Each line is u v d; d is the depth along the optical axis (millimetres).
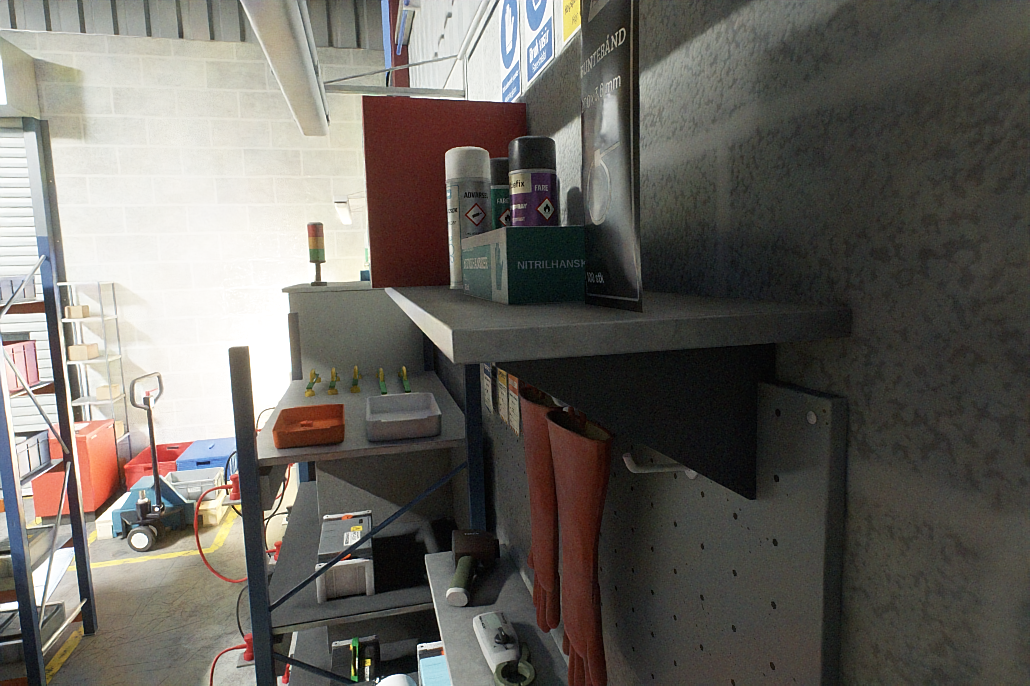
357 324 2616
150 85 5173
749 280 490
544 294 508
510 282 500
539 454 828
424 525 2087
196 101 5271
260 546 1449
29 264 5044
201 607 3426
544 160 784
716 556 532
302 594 1667
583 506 682
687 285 584
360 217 5705
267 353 5632
